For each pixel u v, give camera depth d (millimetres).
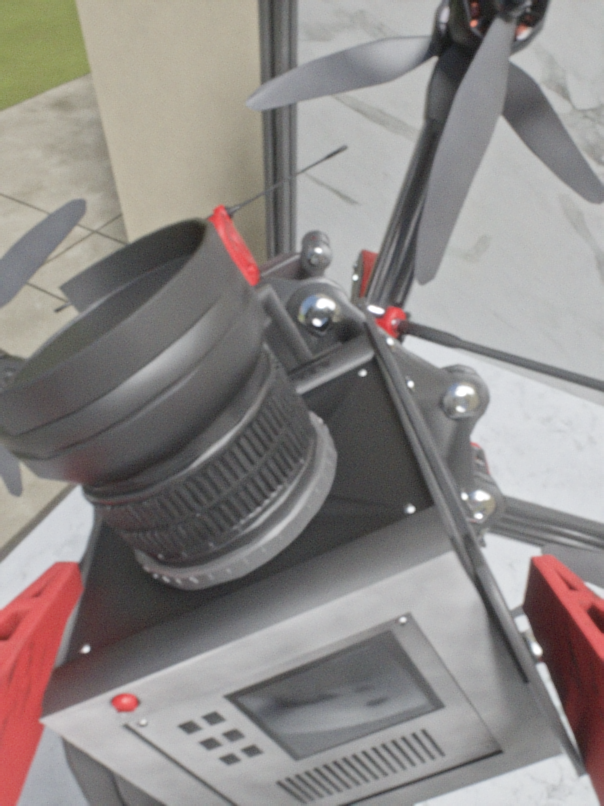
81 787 91
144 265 106
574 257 604
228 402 83
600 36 474
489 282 673
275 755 99
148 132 1076
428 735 99
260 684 88
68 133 2790
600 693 81
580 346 666
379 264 167
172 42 927
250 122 947
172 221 1195
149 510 85
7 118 2904
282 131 649
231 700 89
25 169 2552
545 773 449
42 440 76
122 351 71
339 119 638
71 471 78
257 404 88
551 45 496
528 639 86
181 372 75
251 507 89
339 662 86
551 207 584
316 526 93
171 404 75
